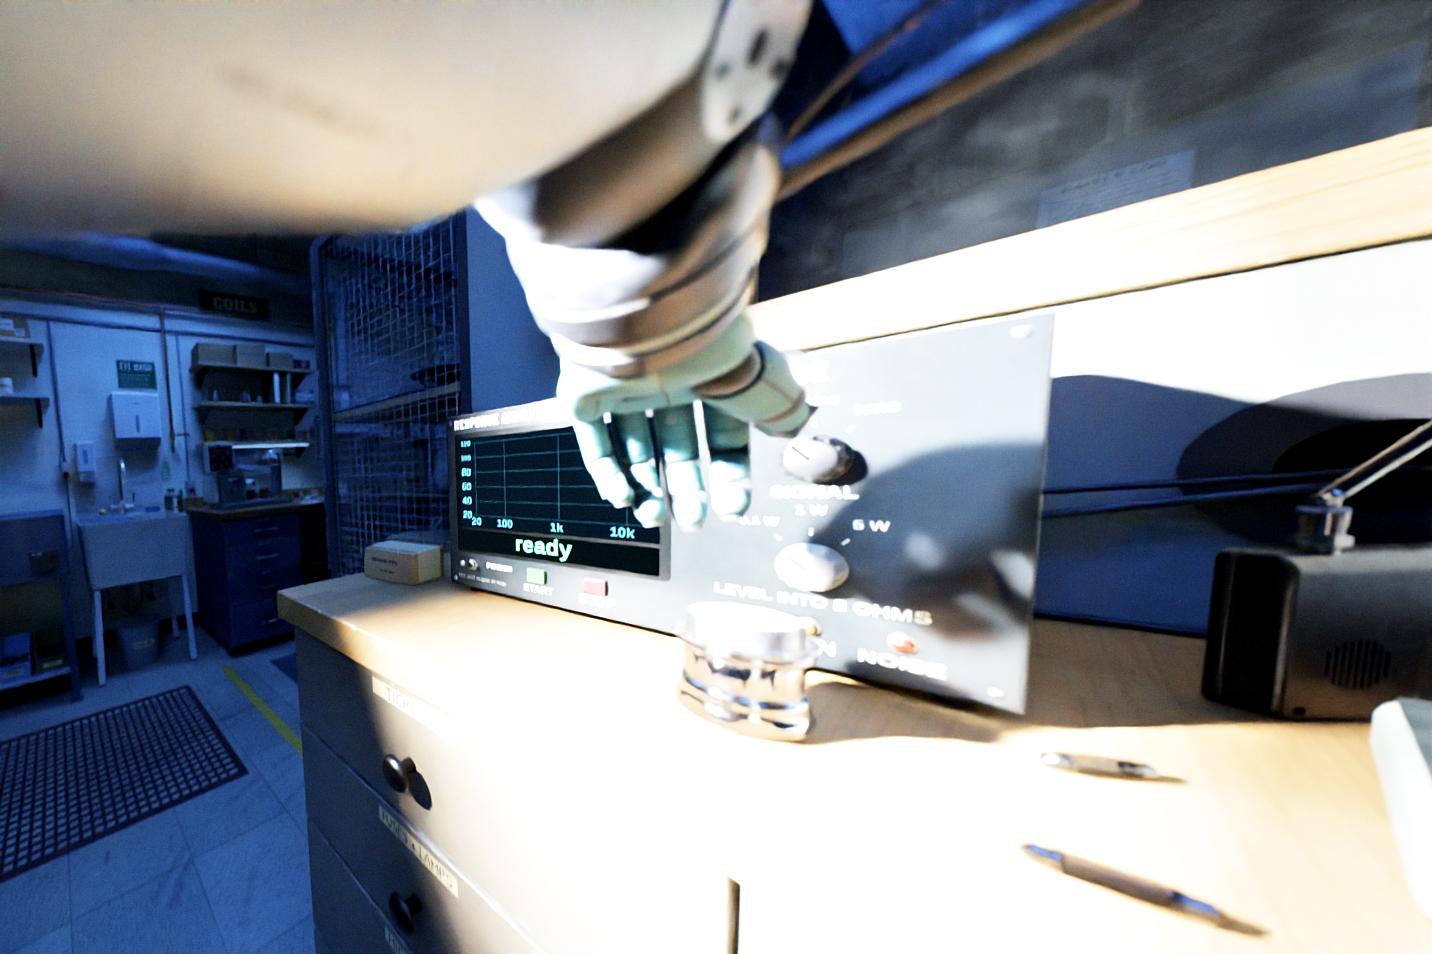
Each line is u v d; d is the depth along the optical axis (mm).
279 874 1118
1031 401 212
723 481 231
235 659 2445
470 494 497
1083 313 337
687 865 221
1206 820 167
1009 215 1359
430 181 89
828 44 1422
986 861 157
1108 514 336
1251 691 224
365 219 97
